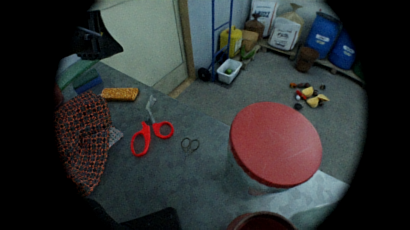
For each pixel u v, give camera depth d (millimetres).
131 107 374
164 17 1141
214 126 332
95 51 242
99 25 235
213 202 233
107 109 364
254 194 239
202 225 210
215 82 1753
